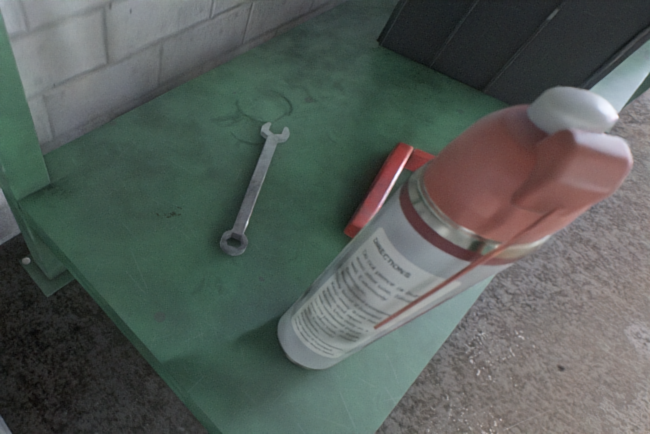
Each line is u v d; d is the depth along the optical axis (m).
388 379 0.323
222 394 0.313
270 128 0.496
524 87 0.514
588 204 0.129
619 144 0.122
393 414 0.500
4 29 0.284
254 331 0.343
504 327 0.572
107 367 0.523
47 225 0.401
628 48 0.434
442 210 0.163
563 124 0.133
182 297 0.360
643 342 0.566
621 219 0.695
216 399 0.310
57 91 0.495
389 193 0.440
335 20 0.656
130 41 0.519
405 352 0.337
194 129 0.491
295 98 0.533
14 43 0.414
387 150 0.479
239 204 0.424
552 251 0.652
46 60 0.454
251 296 0.362
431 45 0.563
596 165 0.121
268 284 0.370
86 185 0.433
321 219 0.416
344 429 0.301
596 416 0.506
